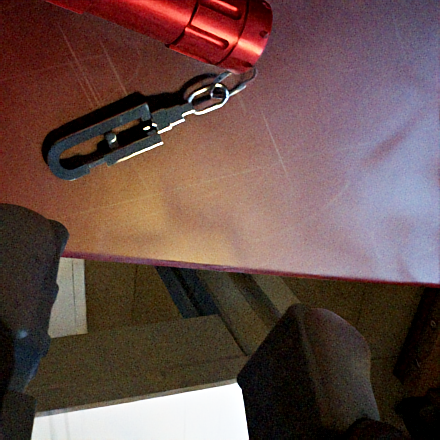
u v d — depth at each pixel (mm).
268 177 222
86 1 165
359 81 219
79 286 1033
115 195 207
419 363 1442
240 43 180
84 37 187
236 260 230
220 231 224
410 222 248
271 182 223
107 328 1242
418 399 1562
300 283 1341
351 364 100
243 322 333
